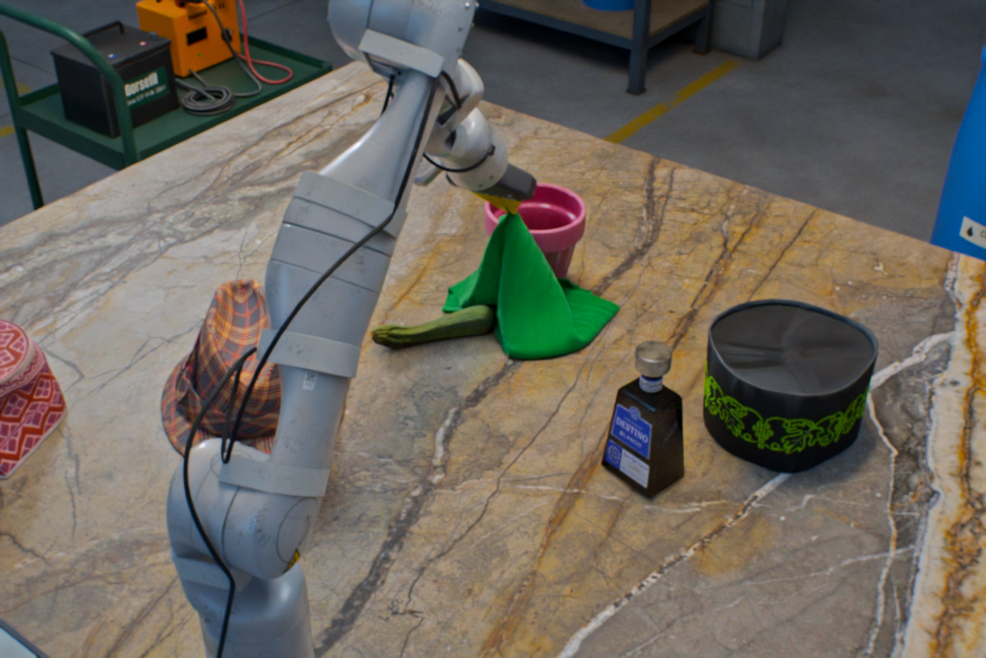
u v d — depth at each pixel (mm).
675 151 4101
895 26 5011
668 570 1316
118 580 1308
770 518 1381
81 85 2792
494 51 4815
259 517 923
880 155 4071
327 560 1331
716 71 4645
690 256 1841
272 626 1002
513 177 1482
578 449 1480
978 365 1614
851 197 3837
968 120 2816
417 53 947
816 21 5061
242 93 3020
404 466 1456
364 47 955
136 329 1691
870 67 4669
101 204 1981
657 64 4702
